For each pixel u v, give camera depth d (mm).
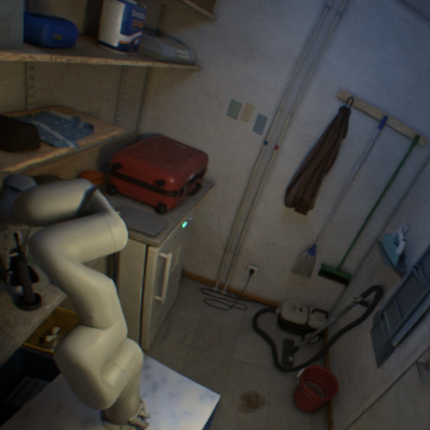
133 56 937
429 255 1534
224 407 1698
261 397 1893
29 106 776
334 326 2560
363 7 1391
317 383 2120
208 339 2011
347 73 1609
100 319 476
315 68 1571
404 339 1559
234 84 1559
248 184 1920
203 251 2223
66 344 426
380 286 1953
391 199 2163
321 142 1719
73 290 419
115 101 1263
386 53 1558
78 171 1192
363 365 1860
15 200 444
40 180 873
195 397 878
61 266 394
